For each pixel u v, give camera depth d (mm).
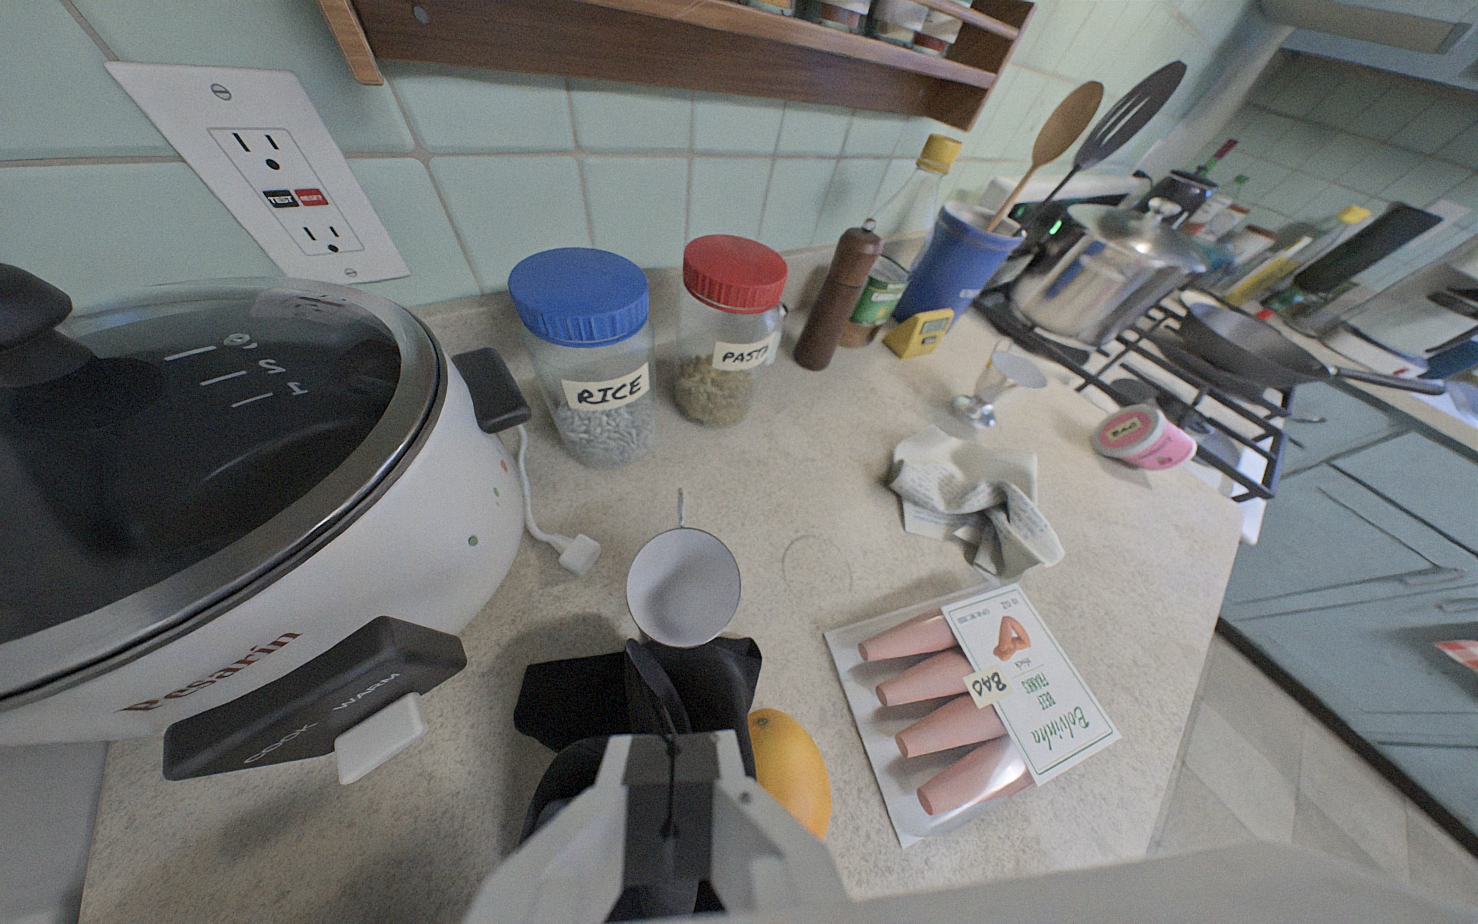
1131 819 233
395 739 166
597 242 334
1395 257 1043
